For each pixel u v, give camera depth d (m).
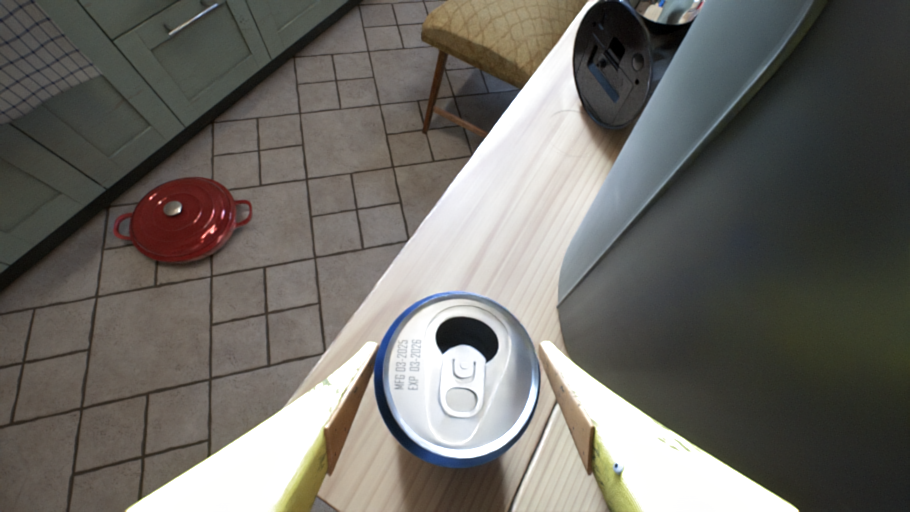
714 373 0.108
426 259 0.267
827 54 0.062
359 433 0.218
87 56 0.863
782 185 0.073
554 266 0.275
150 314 1.039
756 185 0.080
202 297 1.072
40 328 0.996
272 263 1.134
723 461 0.131
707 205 0.095
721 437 0.121
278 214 1.202
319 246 1.172
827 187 0.065
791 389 0.085
